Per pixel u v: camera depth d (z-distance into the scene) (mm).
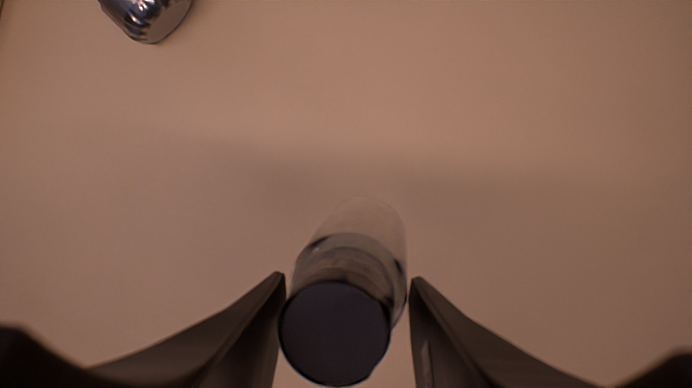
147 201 352
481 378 78
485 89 359
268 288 125
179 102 348
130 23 303
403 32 353
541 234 368
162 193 352
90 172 348
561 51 360
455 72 357
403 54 354
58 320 354
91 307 355
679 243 374
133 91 346
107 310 355
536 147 364
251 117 352
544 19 358
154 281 356
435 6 353
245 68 349
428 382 115
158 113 348
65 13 340
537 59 359
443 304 116
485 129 361
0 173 345
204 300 358
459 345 92
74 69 343
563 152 365
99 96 345
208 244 356
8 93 342
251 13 347
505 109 361
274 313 129
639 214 371
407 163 360
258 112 352
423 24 354
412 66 355
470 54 357
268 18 348
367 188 359
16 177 346
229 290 359
